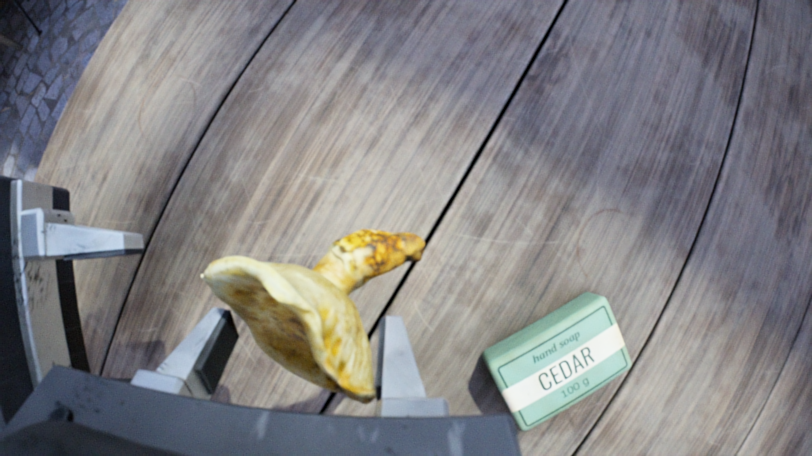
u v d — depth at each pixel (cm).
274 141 23.3
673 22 23.1
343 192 23.0
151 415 5.6
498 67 23.1
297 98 23.4
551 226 22.6
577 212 22.6
